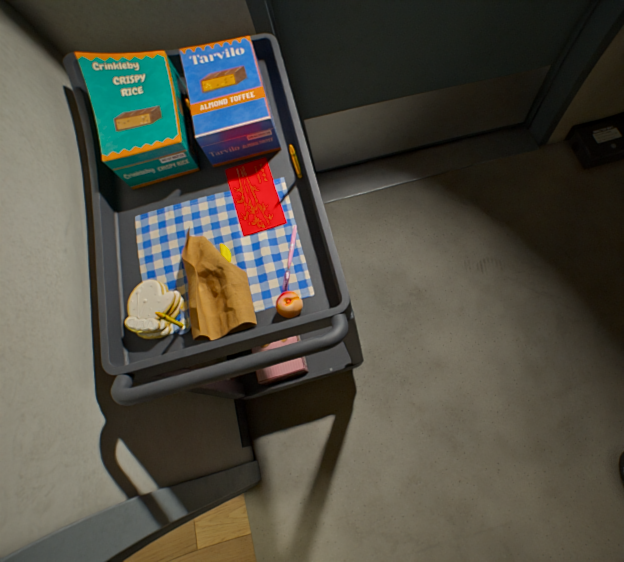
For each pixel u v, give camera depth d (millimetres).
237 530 1262
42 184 670
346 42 1138
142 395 570
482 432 1348
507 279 1528
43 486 524
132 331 676
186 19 859
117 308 679
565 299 1498
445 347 1445
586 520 1254
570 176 1677
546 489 1285
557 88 1488
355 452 1335
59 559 519
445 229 1603
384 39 1163
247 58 759
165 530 722
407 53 1233
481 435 1345
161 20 855
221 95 729
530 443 1334
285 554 1237
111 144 696
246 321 642
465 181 1675
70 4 834
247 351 1281
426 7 1106
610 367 1411
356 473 1314
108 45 882
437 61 1295
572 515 1259
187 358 629
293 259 715
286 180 770
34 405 532
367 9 1063
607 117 1656
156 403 817
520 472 1305
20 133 682
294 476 1314
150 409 787
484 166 1698
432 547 1238
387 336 1462
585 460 1312
